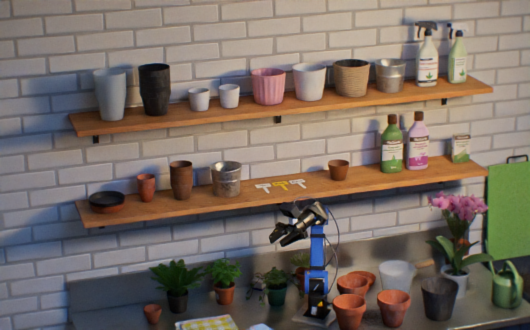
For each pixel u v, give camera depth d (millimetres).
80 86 4092
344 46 4375
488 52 4594
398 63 4370
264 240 4550
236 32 4211
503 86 4670
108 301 4392
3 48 3954
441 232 4788
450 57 4401
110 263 4365
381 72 4291
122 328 4236
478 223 4862
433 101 4585
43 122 4090
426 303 4250
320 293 4241
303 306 4369
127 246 4368
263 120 4370
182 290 4305
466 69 4437
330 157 4520
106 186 4252
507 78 4661
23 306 4310
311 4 4272
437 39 4498
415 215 4743
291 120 4408
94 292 4360
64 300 4357
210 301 4445
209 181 4383
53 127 4109
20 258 4239
